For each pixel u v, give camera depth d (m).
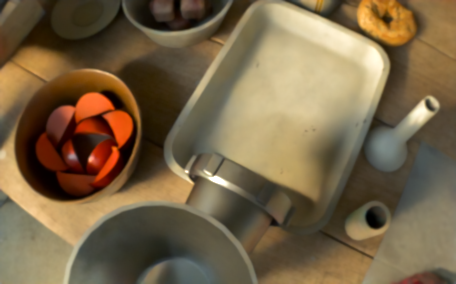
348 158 0.419
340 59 0.499
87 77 0.433
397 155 0.430
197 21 0.517
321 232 0.437
